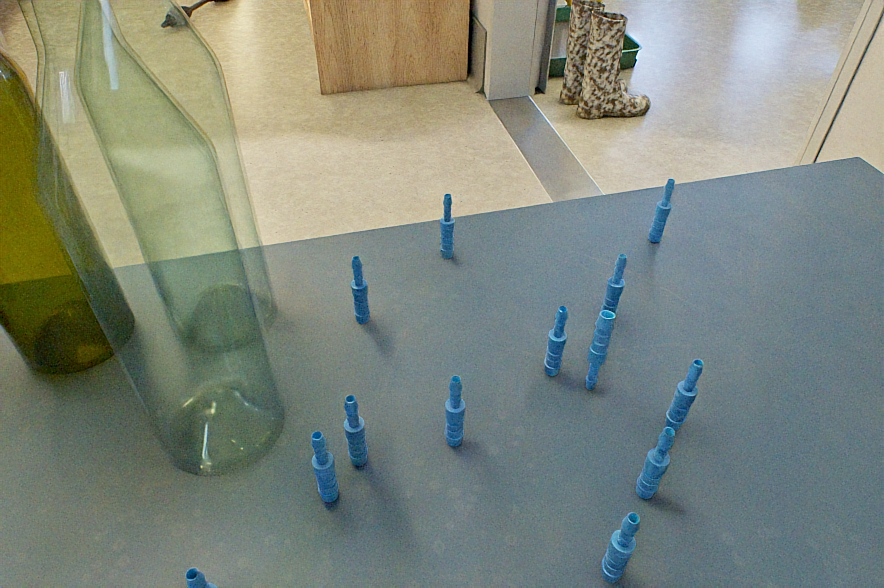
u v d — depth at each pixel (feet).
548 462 1.274
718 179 2.039
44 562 1.126
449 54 8.295
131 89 8.360
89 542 1.153
